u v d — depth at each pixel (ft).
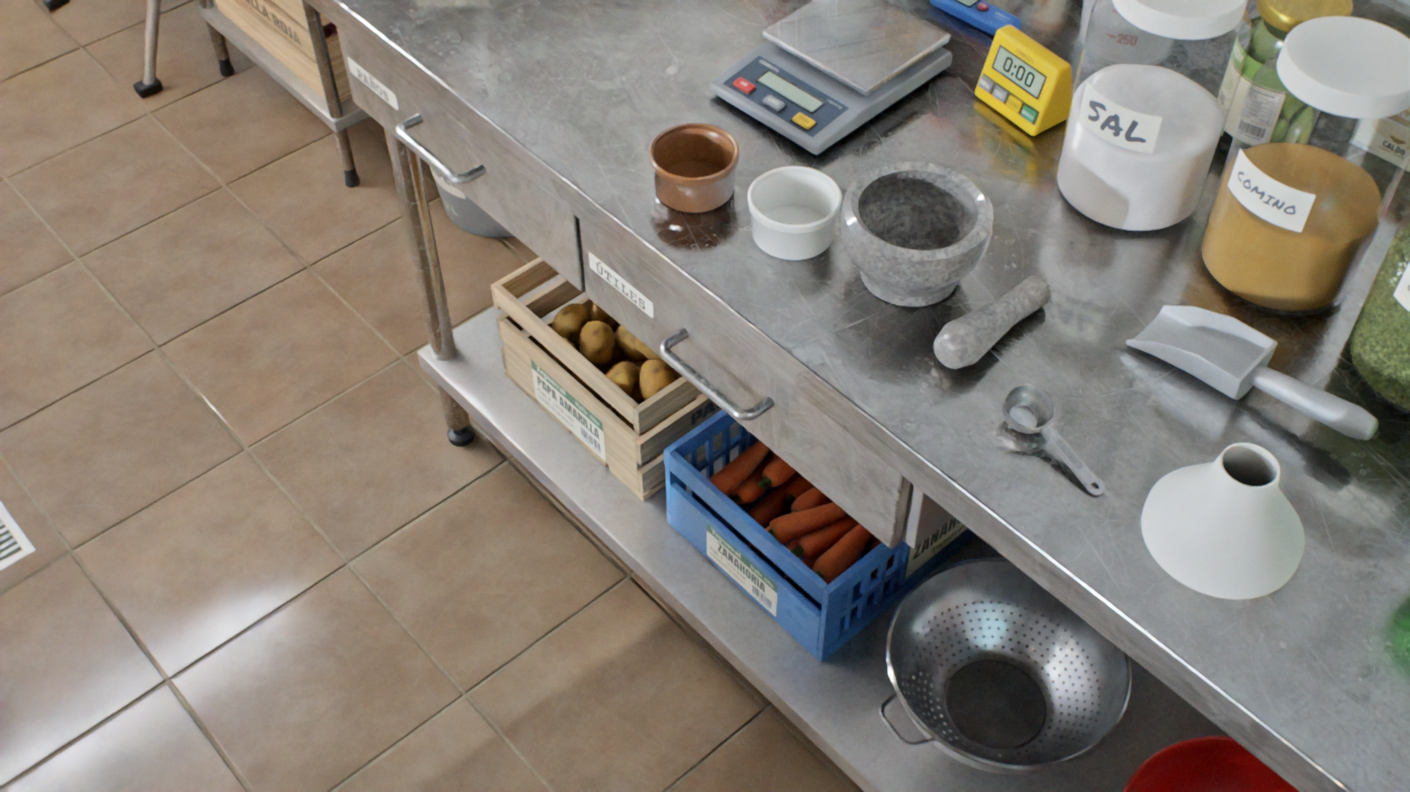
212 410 7.947
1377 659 3.492
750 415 4.426
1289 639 3.529
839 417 4.124
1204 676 3.463
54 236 8.869
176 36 10.237
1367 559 3.684
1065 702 5.886
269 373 8.117
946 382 4.085
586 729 6.657
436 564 7.261
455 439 7.735
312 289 8.559
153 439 7.801
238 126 9.570
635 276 4.740
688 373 4.540
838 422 4.142
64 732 6.649
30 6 10.487
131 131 9.537
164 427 7.857
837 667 6.114
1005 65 4.799
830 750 5.907
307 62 8.803
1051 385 4.077
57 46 10.161
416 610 7.082
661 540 6.548
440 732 6.648
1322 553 3.697
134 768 6.533
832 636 6.028
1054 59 4.680
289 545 7.340
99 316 8.413
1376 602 3.599
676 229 4.508
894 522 4.286
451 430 7.764
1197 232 4.495
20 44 10.179
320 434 7.825
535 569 7.240
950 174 4.275
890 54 4.860
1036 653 6.028
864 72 4.794
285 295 8.525
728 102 4.930
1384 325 3.921
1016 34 4.771
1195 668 3.477
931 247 4.354
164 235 8.869
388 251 8.772
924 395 4.053
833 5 5.050
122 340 8.285
